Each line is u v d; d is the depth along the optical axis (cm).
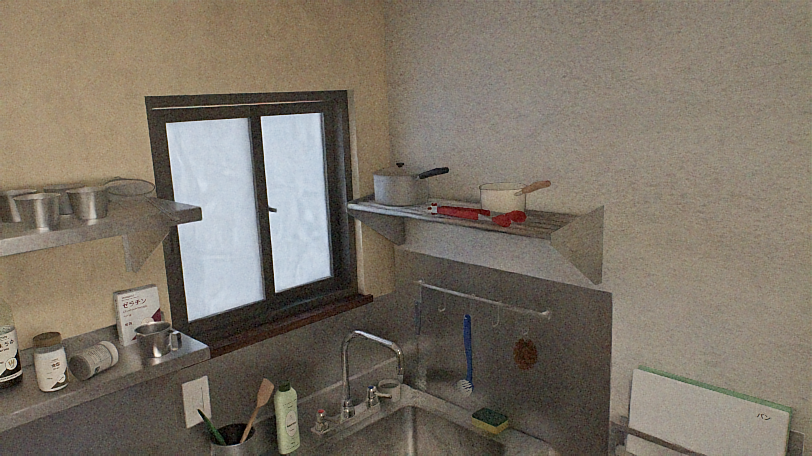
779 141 129.1
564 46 157.9
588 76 154.9
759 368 139.5
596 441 171.4
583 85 156.2
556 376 176.7
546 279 173.3
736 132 134.3
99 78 141.1
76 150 139.5
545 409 181.4
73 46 136.6
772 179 131.2
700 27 135.6
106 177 144.6
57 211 119.9
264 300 184.8
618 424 155.4
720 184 138.3
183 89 154.9
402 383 221.8
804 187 127.6
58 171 137.4
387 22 197.8
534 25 162.6
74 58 137.0
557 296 171.8
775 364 137.1
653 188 148.6
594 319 165.2
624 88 149.2
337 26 185.9
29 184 133.8
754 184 133.7
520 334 182.8
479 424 190.9
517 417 189.1
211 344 170.5
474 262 190.3
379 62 199.2
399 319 217.9
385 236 202.7
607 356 164.5
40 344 121.6
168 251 160.3
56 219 120.0
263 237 181.9
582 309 167.2
